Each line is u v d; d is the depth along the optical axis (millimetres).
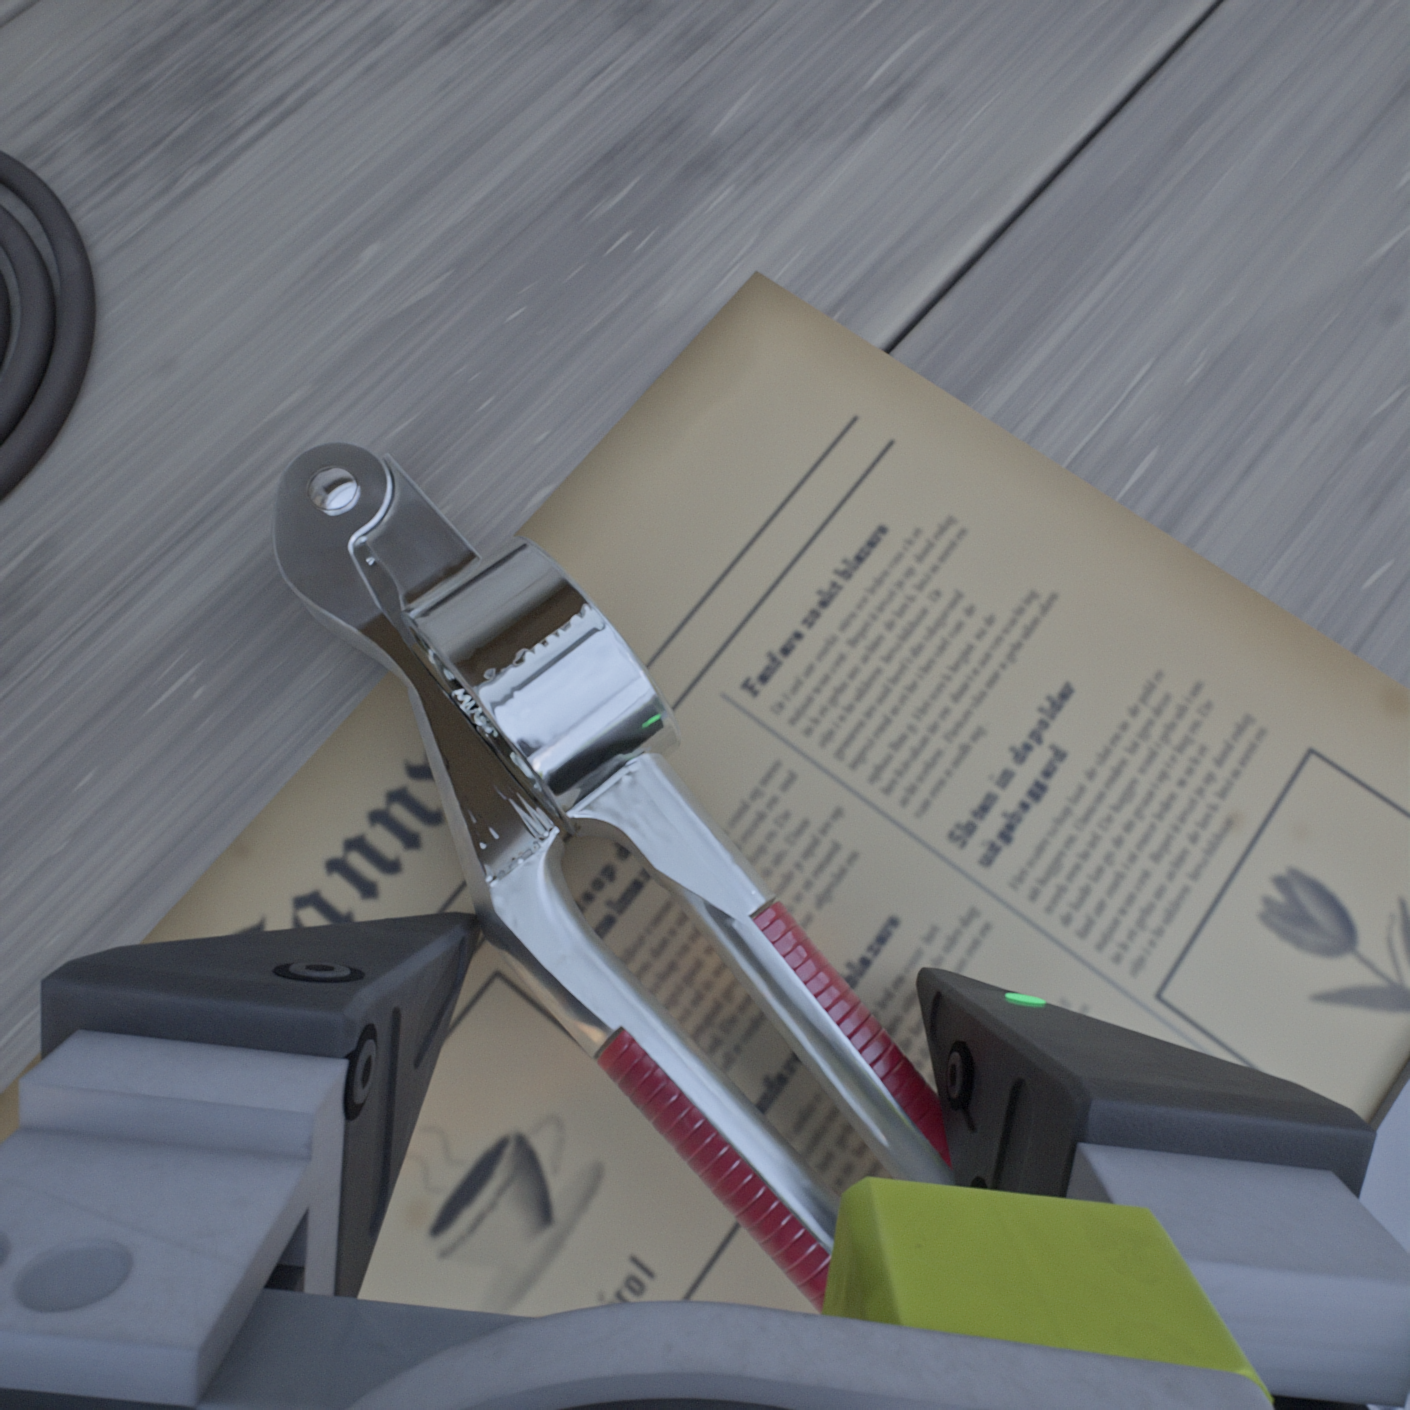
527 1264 144
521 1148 149
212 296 192
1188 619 173
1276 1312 79
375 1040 96
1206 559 176
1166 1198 85
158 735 167
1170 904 159
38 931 158
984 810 163
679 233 196
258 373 187
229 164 201
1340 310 191
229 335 189
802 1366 55
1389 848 161
